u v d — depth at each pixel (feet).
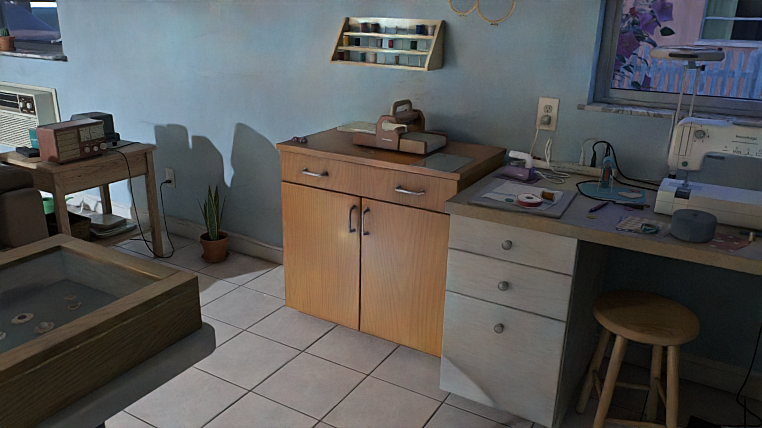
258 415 6.623
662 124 6.845
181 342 3.517
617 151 7.175
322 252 7.907
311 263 8.061
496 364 6.292
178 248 11.088
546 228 5.553
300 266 8.180
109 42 11.276
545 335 5.910
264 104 9.765
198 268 10.270
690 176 6.845
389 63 8.403
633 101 7.236
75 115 9.922
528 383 6.158
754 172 6.512
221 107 10.271
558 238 5.568
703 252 4.922
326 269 7.953
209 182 10.935
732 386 7.199
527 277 5.837
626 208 5.900
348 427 6.468
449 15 7.770
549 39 7.219
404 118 7.491
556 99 7.354
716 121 5.552
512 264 5.881
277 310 8.918
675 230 5.118
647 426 5.881
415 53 7.815
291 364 7.581
